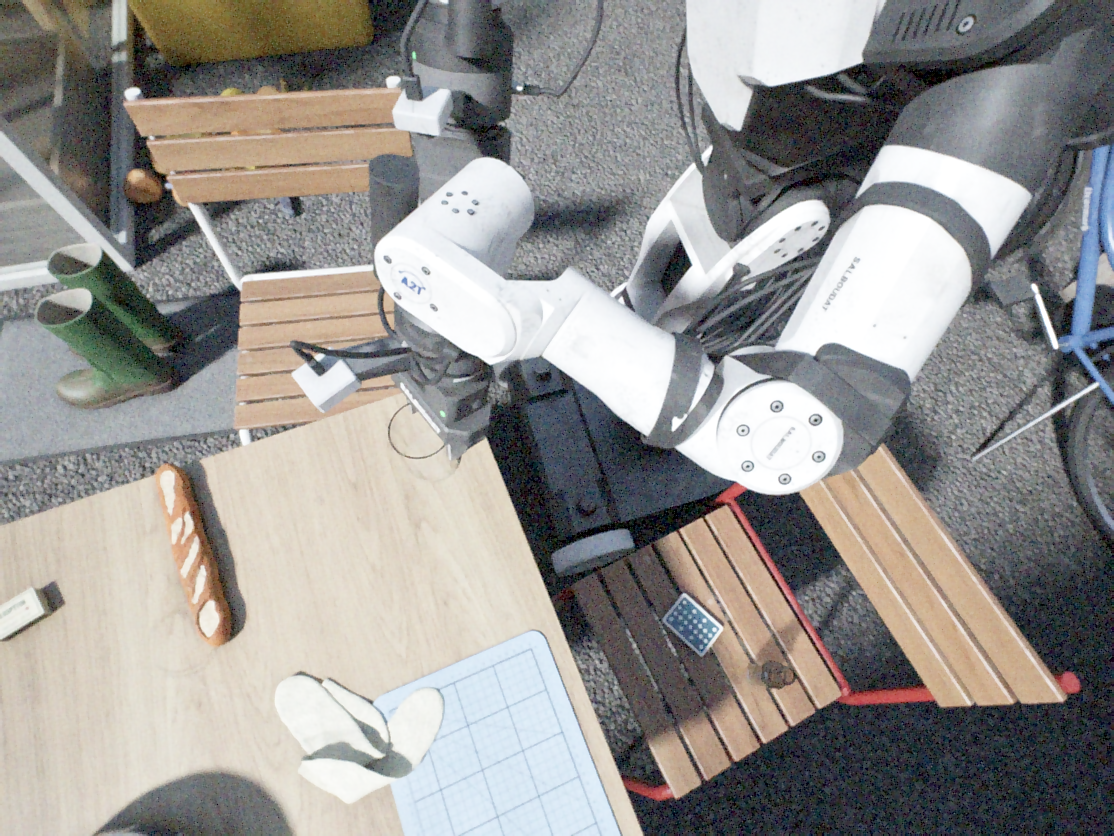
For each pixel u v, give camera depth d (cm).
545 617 76.5
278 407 115.0
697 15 56.2
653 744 97.4
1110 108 35.0
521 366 149.3
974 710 145.8
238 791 67.3
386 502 80.7
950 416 176.2
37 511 148.7
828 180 72.3
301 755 69.0
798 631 105.7
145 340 159.2
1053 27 30.2
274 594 75.4
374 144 105.0
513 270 185.3
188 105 94.7
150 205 185.4
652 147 208.6
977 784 139.7
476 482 82.6
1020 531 164.1
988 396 179.6
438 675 72.8
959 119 33.3
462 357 48.0
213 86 205.7
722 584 107.9
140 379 153.2
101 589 74.2
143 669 71.2
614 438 148.1
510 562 78.8
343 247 184.3
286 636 73.6
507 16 229.2
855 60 43.9
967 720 144.8
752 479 39.8
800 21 42.1
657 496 143.2
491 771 69.4
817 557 157.5
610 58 224.2
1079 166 139.9
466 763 69.5
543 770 69.7
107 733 68.5
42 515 77.1
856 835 134.1
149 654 71.9
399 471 82.5
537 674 73.6
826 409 37.5
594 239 191.9
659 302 98.0
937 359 183.4
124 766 67.4
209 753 68.4
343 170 108.1
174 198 187.0
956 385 180.3
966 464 170.6
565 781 69.5
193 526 75.4
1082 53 31.0
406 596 76.3
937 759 141.1
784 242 74.4
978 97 32.7
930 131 34.4
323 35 210.3
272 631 73.7
